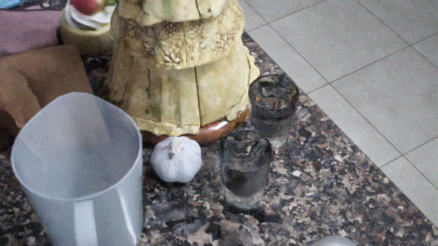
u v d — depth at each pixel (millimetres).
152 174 684
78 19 774
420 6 2287
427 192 1766
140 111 693
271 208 656
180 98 670
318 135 719
